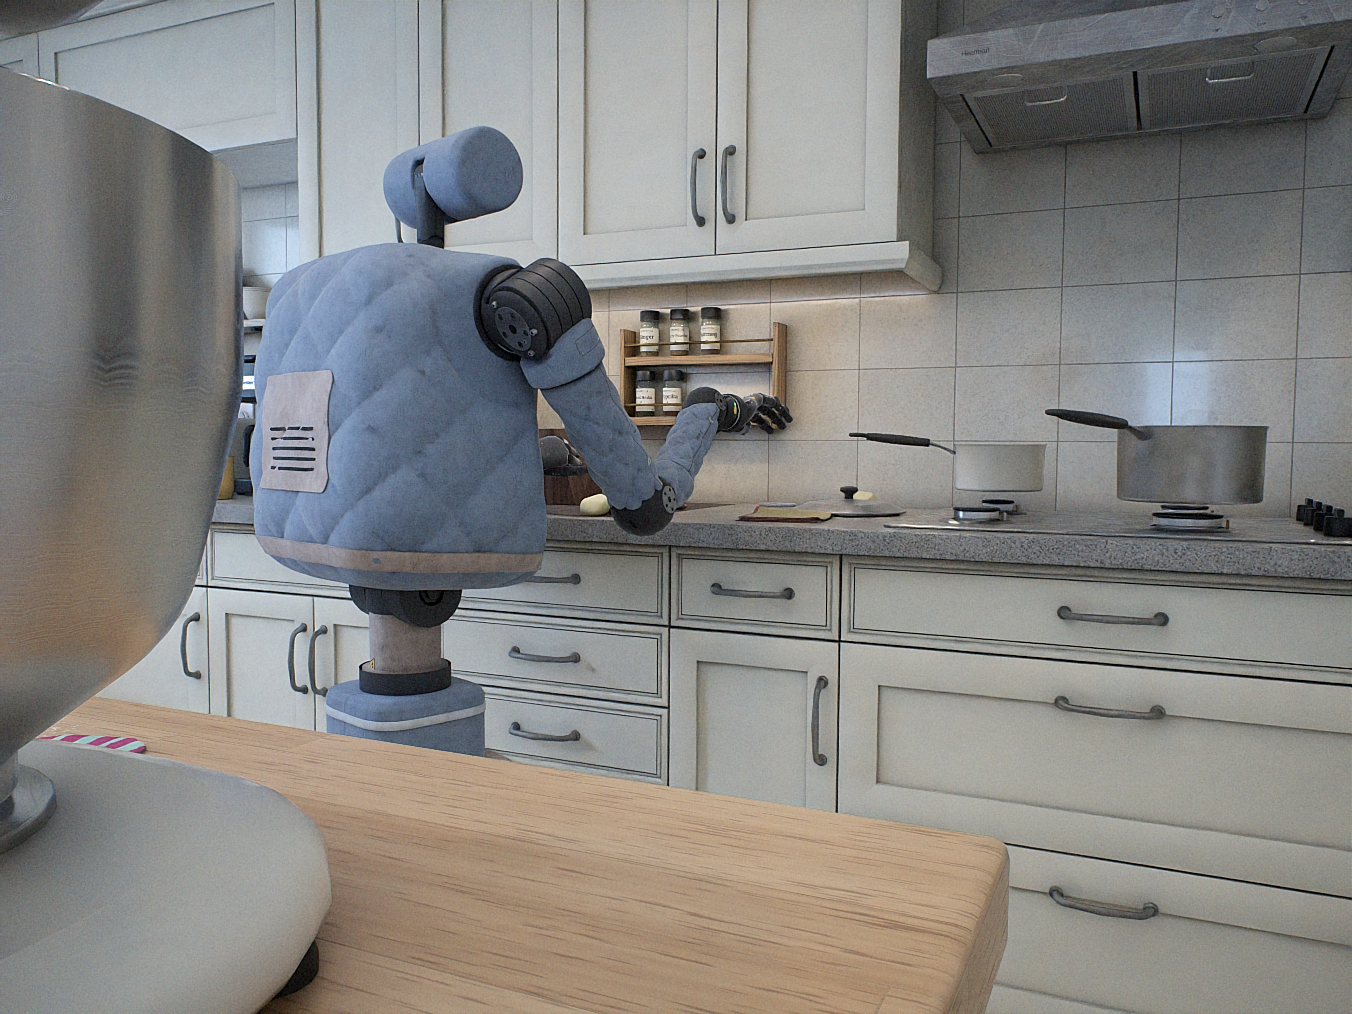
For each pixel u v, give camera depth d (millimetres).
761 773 1761
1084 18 1571
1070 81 1682
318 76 2412
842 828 352
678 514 1945
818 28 1918
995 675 1584
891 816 1663
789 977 253
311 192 2428
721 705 1785
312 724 2166
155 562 229
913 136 1957
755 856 327
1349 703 1394
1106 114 1848
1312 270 1875
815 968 257
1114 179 2003
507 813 364
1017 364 2094
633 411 2445
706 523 1730
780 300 2294
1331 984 1426
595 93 2116
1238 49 1541
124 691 2413
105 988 186
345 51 2376
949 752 1627
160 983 194
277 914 227
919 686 1633
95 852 234
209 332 232
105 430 203
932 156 2116
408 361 1280
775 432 2315
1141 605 1496
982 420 2128
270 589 2195
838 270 1925
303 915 238
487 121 2227
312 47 2405
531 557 1423
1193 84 1692
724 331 2353
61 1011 178
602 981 250
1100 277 2022
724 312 2351
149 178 209
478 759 426
